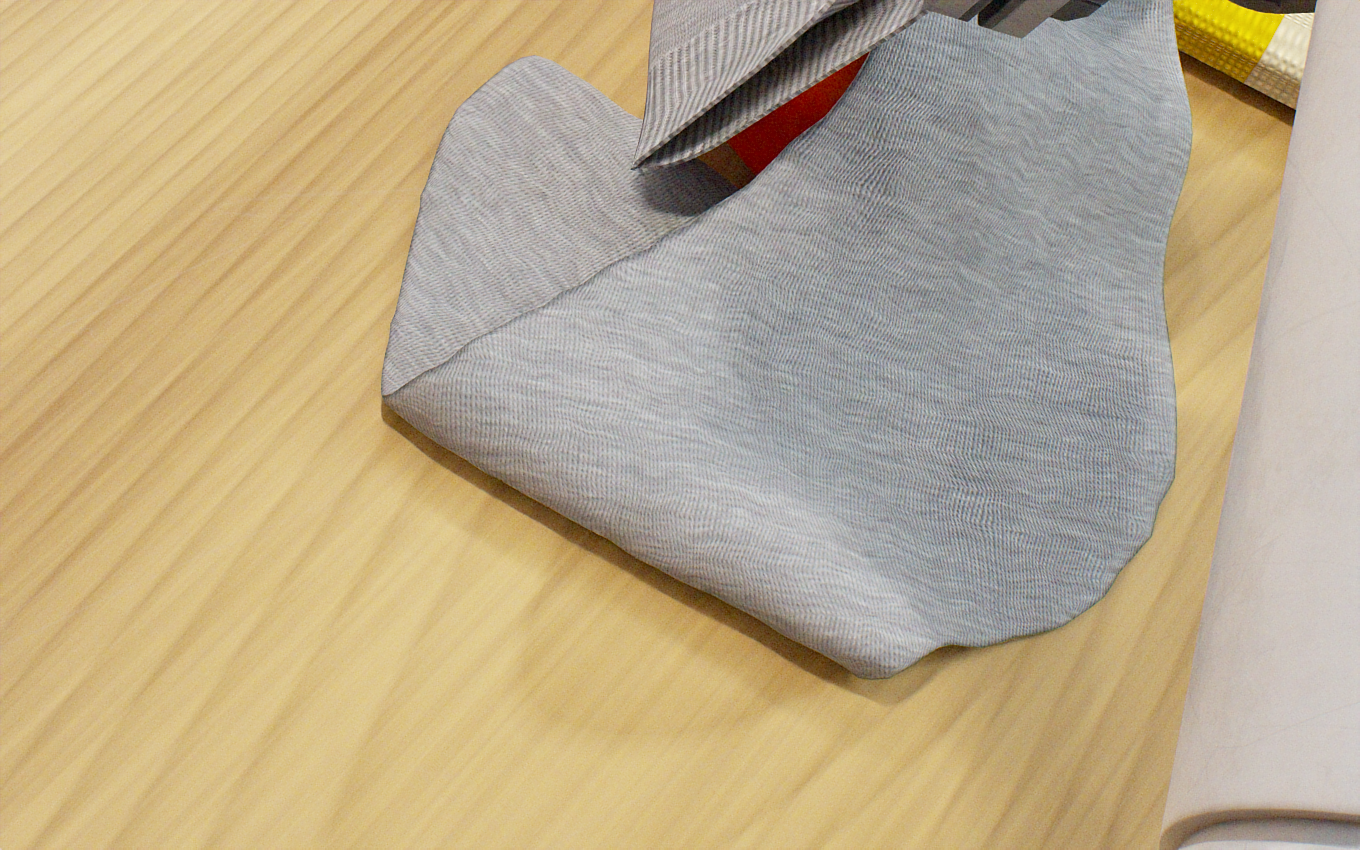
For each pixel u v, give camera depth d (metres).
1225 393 0.535
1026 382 0.521
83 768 0.433
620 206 0.518
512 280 0.509
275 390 0.485
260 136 0.520
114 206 0.502
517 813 0.445
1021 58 0.516
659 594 0.477
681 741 0.460
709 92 0.504
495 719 0.455
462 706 0.455
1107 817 0.470
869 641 0.468
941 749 0.471
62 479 0.464
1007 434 0.514
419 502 0.478
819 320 0.506
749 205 0.503
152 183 0.507
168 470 0.470
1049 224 0.530
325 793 0.440
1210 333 0.544
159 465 0.470
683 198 0.520
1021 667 0.485
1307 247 0.157
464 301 0.504
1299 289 0.156
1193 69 0.590
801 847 0.453
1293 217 0.162
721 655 0.472
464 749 0.450
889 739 0.470
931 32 0.506
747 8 0.514
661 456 0.478
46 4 0.528
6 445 0.466
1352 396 0.145
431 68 0.540
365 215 0.514
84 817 0.428
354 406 0.487
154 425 0.475
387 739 0.448
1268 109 0.588
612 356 0.488
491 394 0.477
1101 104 0.532
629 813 0.450
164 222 0.502
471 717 0.454
